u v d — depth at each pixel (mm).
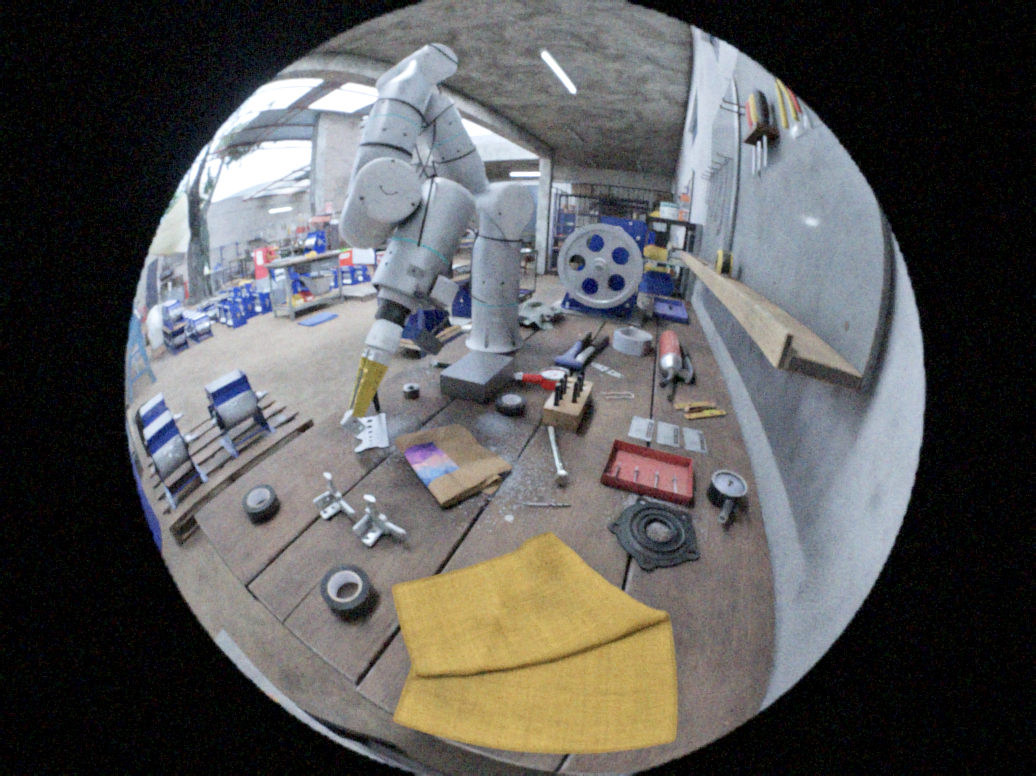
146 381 2267
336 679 706
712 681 199
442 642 248
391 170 383
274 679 579
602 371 797
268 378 2526
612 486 452
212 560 939
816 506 274
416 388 645
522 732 174
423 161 3122
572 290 1182
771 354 253
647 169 7329
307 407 2165
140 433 1154
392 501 406
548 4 1111
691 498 430
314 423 2000
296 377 2570
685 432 577
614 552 355
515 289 829
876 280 171
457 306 3724
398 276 424
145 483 1061
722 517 379
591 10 1140
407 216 421
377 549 337
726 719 146
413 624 262
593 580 314
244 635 695
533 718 188
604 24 1367
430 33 1545
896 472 138
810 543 259
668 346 828
